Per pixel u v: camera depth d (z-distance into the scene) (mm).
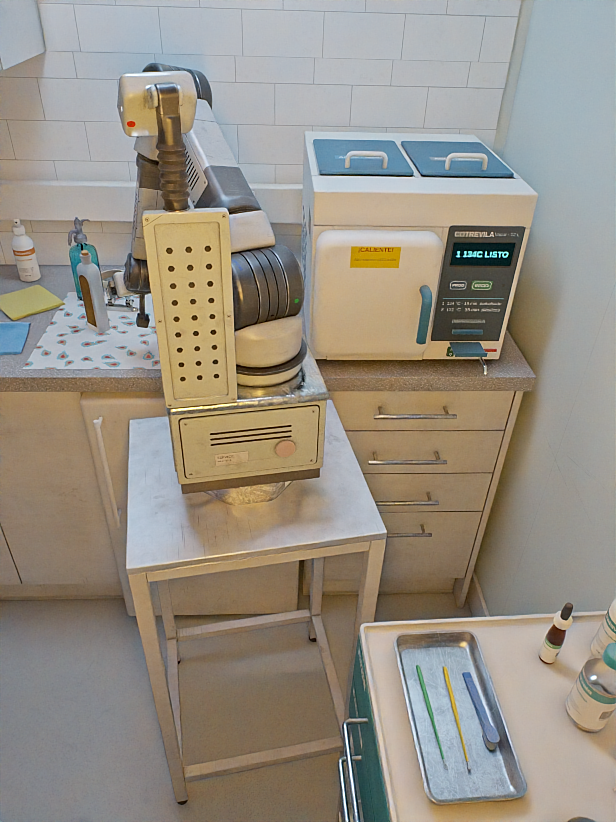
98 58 1573
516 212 1278
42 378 1403
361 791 1008
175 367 930
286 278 956
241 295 928
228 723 1707
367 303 1330
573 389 1349
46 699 1747
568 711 882
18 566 1823
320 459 1098
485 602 1916
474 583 1983
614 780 823
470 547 1856
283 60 1593
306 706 1751
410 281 1304
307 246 1479
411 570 1906
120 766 1610
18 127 1659
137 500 1144
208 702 1753
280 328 990
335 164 1358
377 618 1989
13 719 1699
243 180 1009
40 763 1610
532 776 824
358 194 1243
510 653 969
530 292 1573
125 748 1646
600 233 1235
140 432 1303
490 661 957
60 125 1660
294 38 1565
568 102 1368
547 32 1471
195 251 833
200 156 986
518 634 996
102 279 1813
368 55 1594
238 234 960
